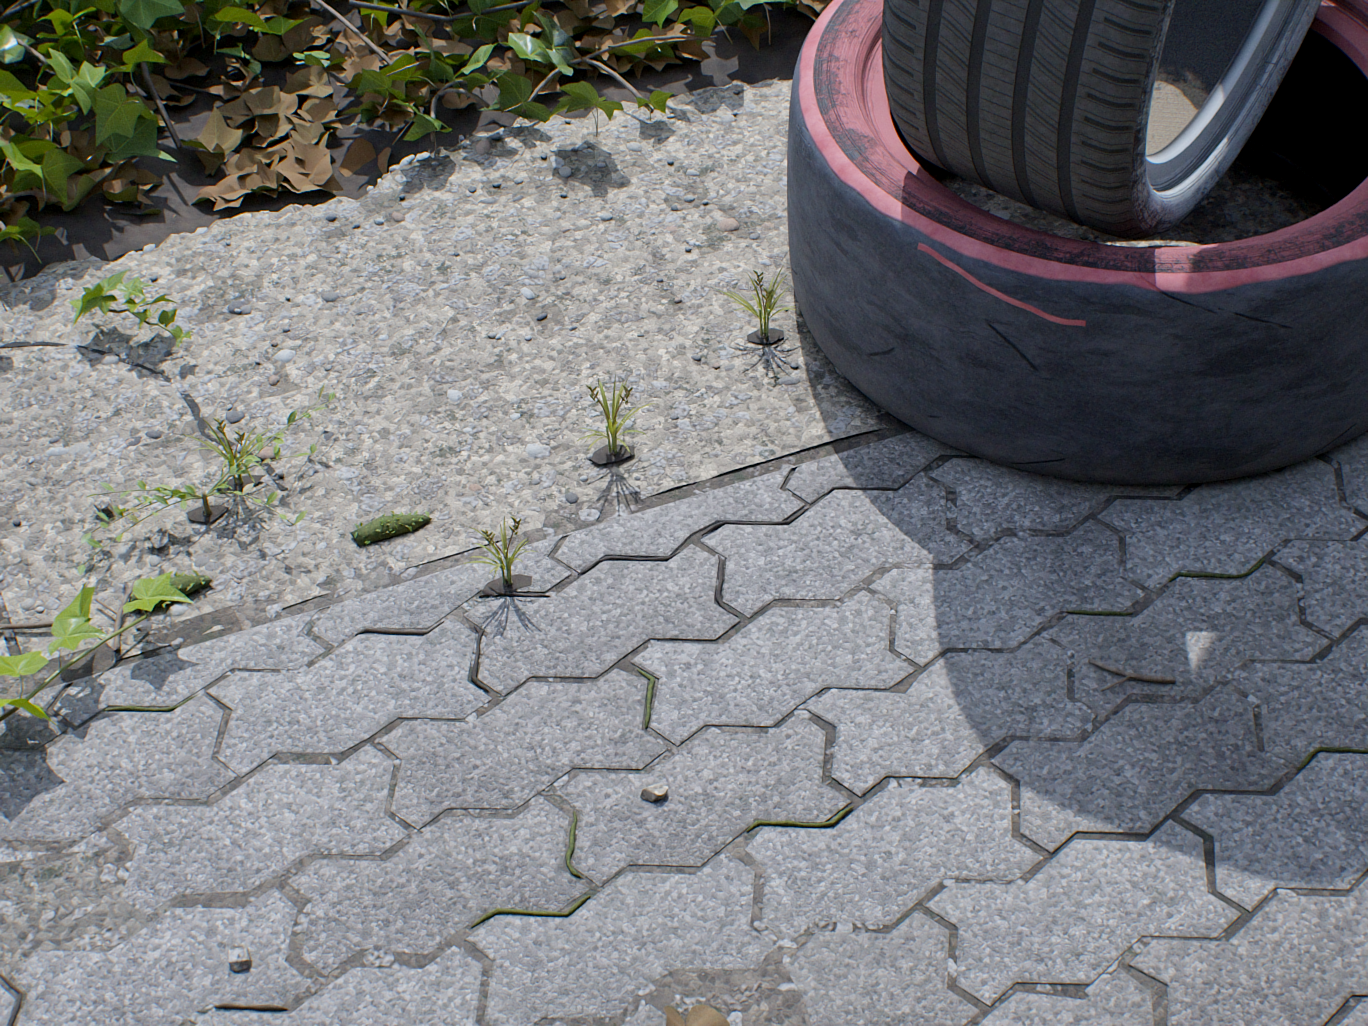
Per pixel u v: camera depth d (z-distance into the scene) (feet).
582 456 8.165
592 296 8.745
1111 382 7.660
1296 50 8.463
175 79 10.039
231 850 7.030
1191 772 7.147
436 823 7.088
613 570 7.775
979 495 7.980
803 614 7.625
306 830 7.075
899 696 7.378
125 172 9.401
